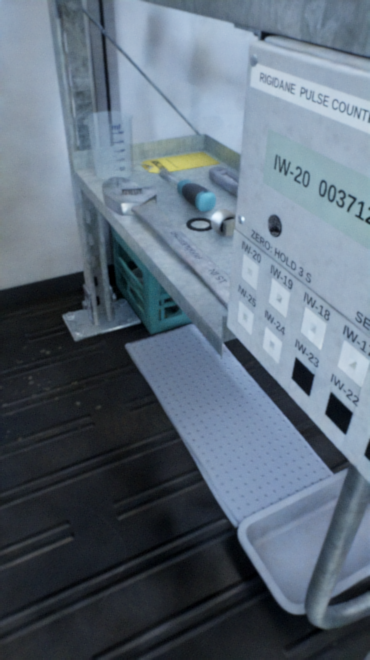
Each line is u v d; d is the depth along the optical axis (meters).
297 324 0.355
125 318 1.129
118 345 1.063
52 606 0.647
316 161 0.290
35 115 0.971
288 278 0.349
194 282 0.586
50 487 0.788
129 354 1.039
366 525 0.740
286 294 0.357
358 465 0.334
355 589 0.669
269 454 0.833
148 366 1.001
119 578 0.677
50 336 1.085
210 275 0.578
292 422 0.900
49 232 1.120
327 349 0.331
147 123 1.080
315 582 0.492
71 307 1.170
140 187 0.755
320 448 0.854
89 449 0.847
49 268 1.170
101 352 1.045
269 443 0.851
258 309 0.399
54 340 1.074
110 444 0.856
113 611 0.644
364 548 0.712
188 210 0.741
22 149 0.995
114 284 1.250
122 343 1.069
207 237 0.674
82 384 0.970
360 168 0.262
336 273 0.302
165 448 0.851
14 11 0.862
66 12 0.728
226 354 1.034
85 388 0.961
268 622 0.635
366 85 0.244
